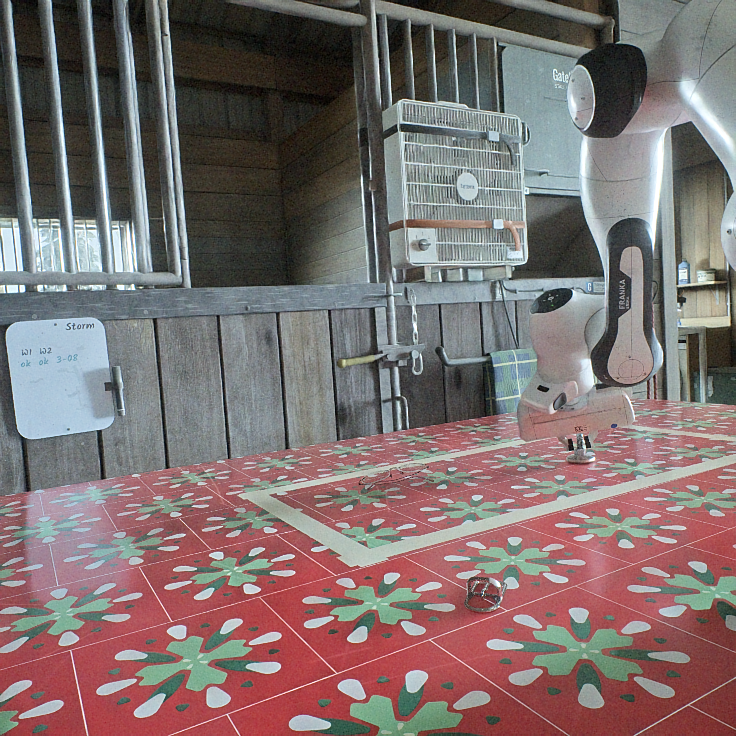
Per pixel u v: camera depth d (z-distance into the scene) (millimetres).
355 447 1456
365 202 2004
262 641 561
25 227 1374
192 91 5403
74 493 1183
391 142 1952
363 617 594
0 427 1460
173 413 1655
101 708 474
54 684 512
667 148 2686
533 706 441
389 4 2014
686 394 5615
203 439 1696
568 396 1048
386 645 539
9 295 1458
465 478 1098
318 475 1197
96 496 1147
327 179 4814
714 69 590
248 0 1731
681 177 6080
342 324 1896
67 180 1431
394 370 1984
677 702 434
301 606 627
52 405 1506
